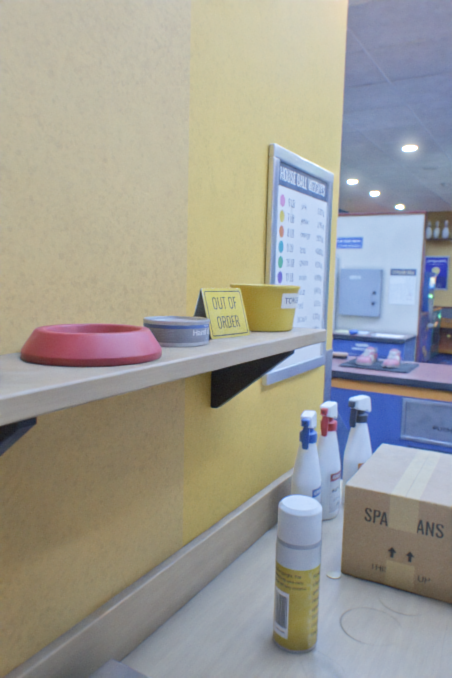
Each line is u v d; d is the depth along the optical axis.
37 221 0.610
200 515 0.964
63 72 0.625
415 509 0.934
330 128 1.365
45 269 0.625
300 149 1.216
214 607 0.897
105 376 0.478
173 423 0.870
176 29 0.799
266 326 0.885
